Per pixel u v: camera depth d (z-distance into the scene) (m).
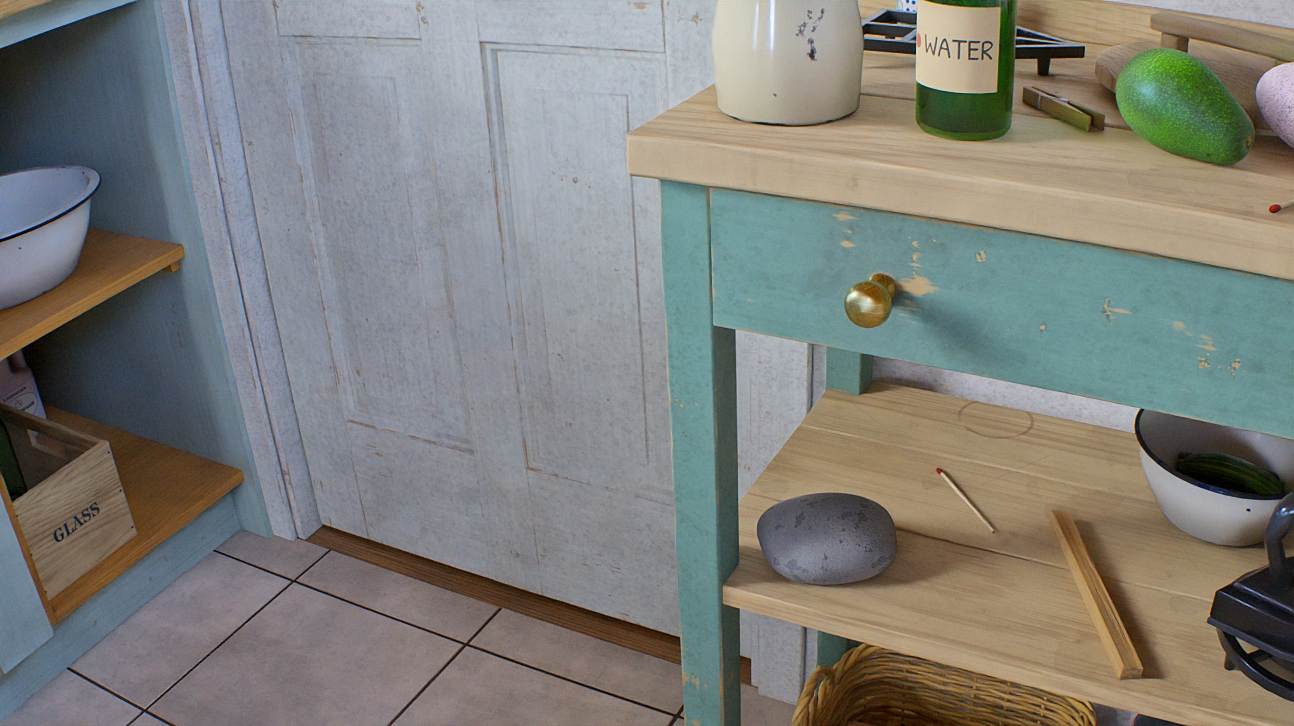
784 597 0.860
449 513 1.598
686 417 0.812
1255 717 0.717
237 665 1.492
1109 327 0.634
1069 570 0.867
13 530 1.306
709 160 0.692
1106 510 0.929
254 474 1.682
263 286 1.553
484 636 1.533
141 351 1.674
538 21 1.181
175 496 1.629
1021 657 0.789
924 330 0.689
